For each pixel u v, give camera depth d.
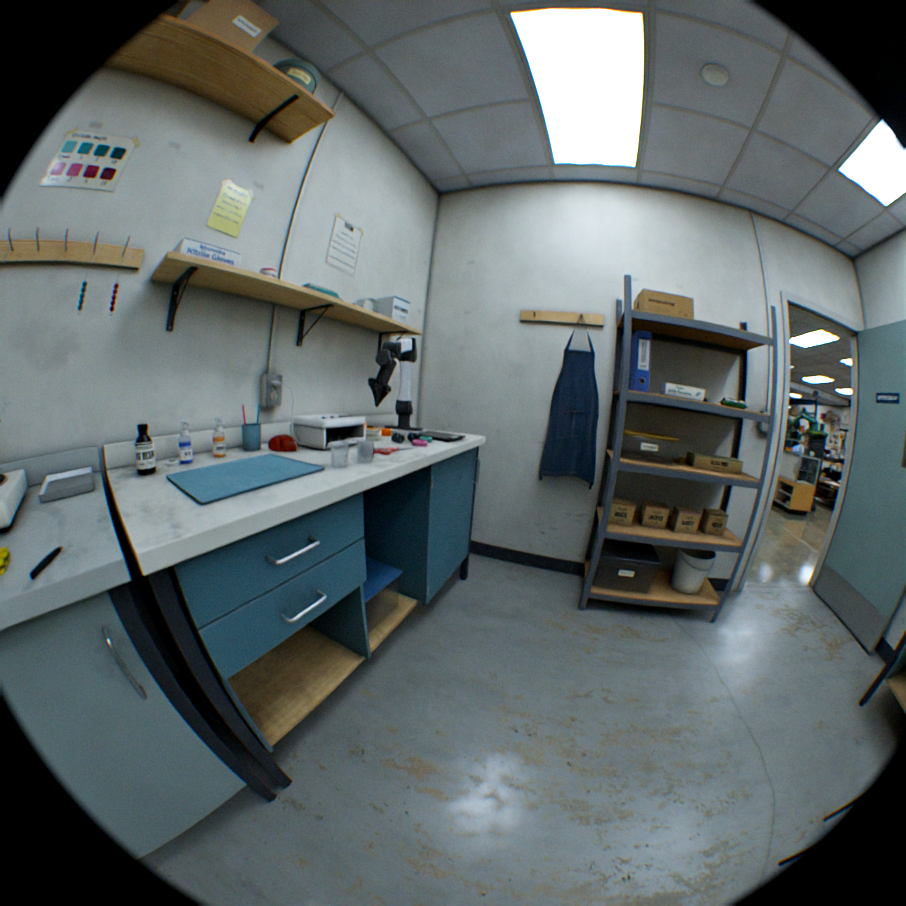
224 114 0.373
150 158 0.250
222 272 0.576
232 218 0.650
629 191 1.396
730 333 1.056
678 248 1.365
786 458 3.088
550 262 1.692
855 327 0.799
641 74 0.475
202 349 0.715
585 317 1.656
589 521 1.824
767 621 1.060
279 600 0.516
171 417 0.648
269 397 0.982
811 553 1.663
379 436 1.265
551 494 1.894
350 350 1.424
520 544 2.011
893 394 0.499
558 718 0.817
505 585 1.761
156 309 0.519
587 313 1.648
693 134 0.712
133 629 0.205
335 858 0.208
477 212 1.799
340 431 1.201
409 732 0.743
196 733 0.240
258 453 0.839
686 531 1.348
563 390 1.723
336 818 0.351
